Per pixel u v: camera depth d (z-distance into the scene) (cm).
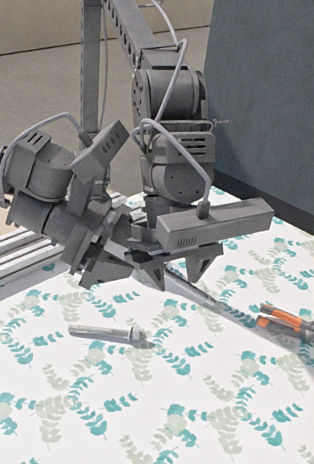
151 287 112.0
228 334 102.2
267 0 262.8
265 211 52.8
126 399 87.8
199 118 59.4
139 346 97.8
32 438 80.5
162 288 64.8
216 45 297.1
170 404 87.6
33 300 106.0
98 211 65.0
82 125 103.7
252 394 90.6
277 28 265.9
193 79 56.1
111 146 57.0
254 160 314.0
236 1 275.5
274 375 94.5
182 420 85.2
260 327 104.5
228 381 92.6
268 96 287.9
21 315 102.2
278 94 282.9
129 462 78.4
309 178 292.2
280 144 296.1
